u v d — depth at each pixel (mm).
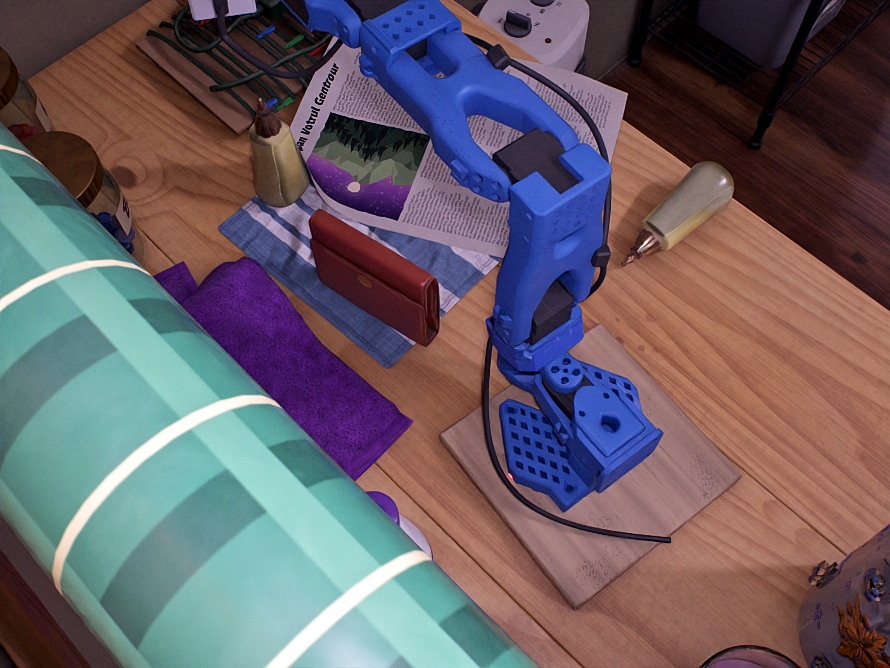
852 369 696
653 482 644
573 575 614
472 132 804
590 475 607
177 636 129
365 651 125
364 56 515
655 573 627
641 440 583
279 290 700
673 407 670
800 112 1790
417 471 663
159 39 836
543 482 627
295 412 668
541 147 474
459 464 659
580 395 597
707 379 694
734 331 713
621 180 781
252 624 126
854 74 1835
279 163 719
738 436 672
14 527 148
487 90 494
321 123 811
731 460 666
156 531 133
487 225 758
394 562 137
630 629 610
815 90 1816
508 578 627
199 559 131
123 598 133
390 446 671
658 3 1802
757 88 1820
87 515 136
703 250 747
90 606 138
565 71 838
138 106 826
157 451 138
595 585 611
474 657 130
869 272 1620
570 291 568
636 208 767
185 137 808
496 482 645
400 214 765
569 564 618
